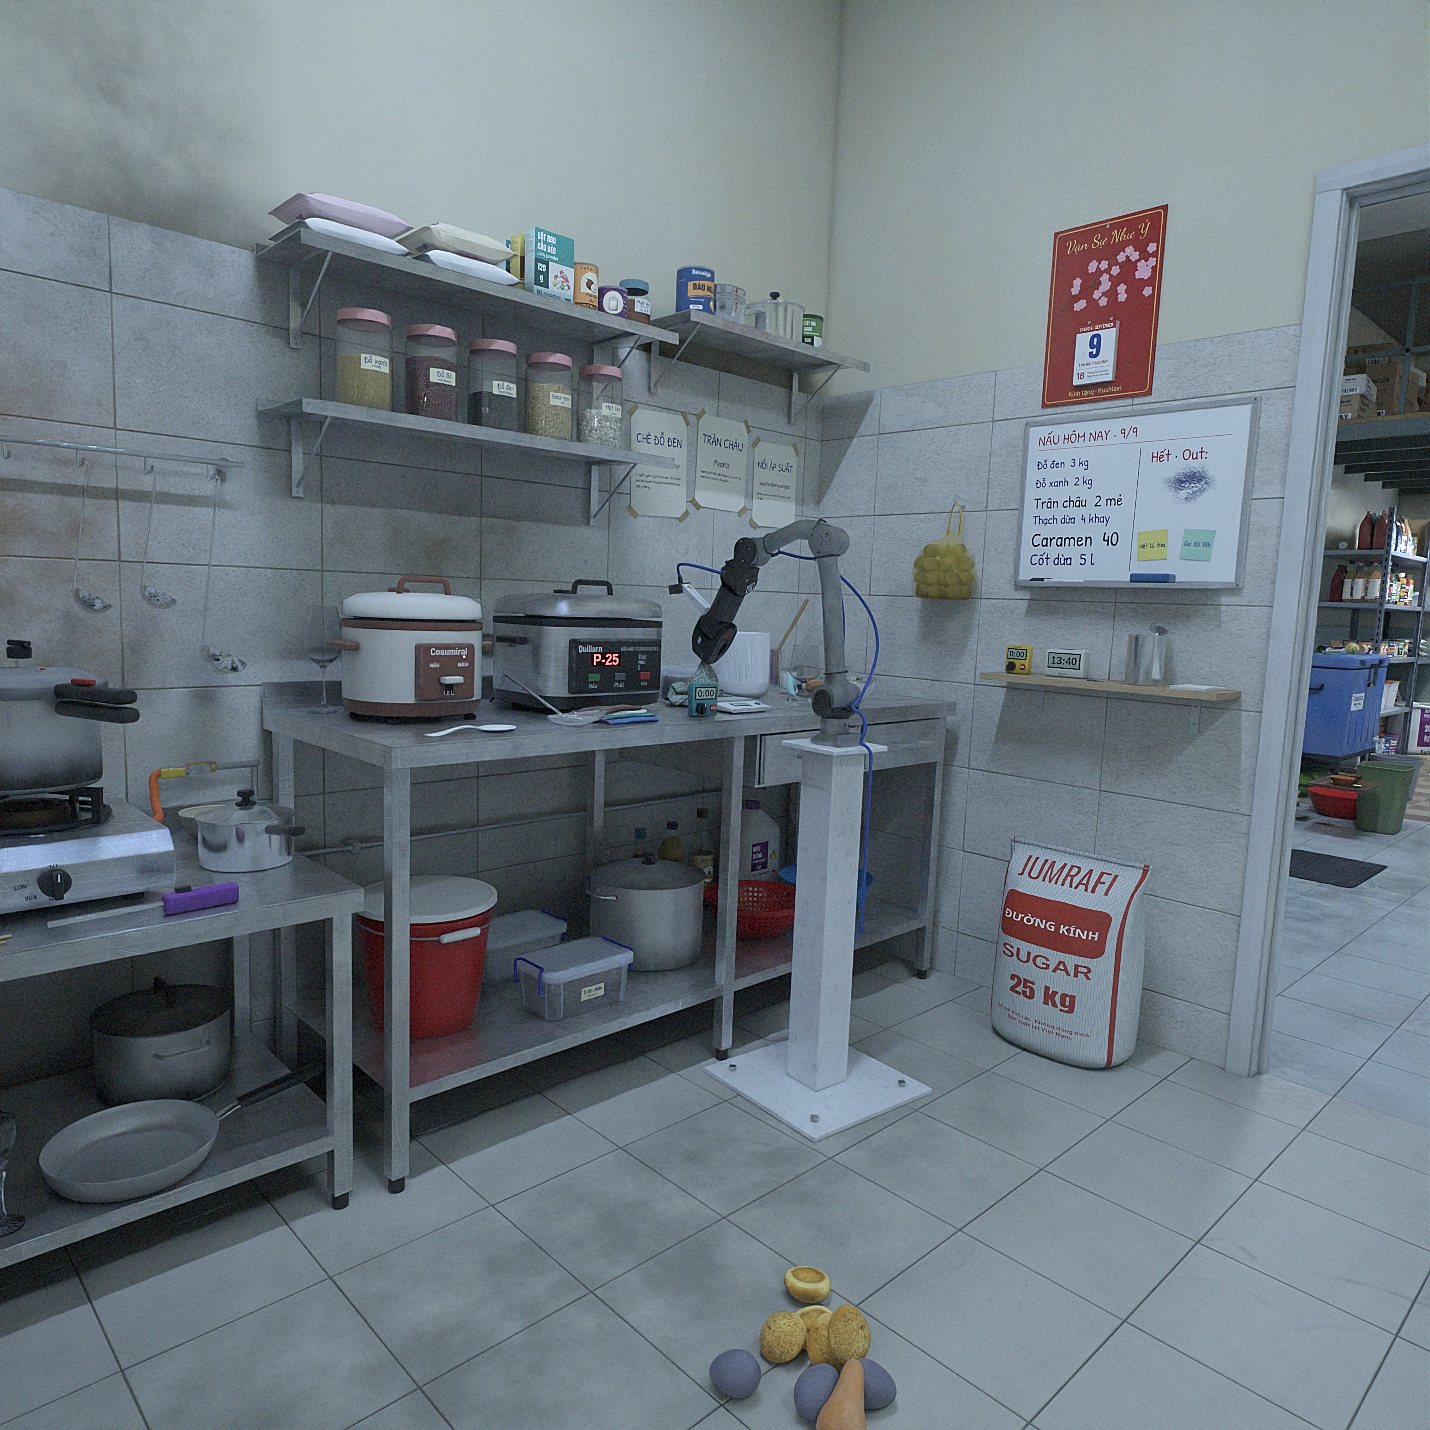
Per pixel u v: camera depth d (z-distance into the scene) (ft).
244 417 6.837
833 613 7.268
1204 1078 8.027
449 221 7.696
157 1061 5.956
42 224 5.945
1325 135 7.332
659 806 9.875
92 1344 4.818
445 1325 5.028
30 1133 5.731
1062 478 8.897
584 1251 5.637
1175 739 8.347
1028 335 9.100
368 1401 4.541
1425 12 6.865
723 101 9.437
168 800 6.775
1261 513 7.779
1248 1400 4.734
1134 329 8.390
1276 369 7.649
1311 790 19.623
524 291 7.289
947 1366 4.881
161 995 6.329
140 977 6.778
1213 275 7.937
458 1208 5.982
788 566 10.780
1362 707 20.755
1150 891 8.568
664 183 9.068
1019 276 9.133
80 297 6.117
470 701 6.810
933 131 9.699
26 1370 4.645
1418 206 17.382
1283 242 7.568
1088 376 8.631
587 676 7.322
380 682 6.486
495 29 7.781
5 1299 5.096
